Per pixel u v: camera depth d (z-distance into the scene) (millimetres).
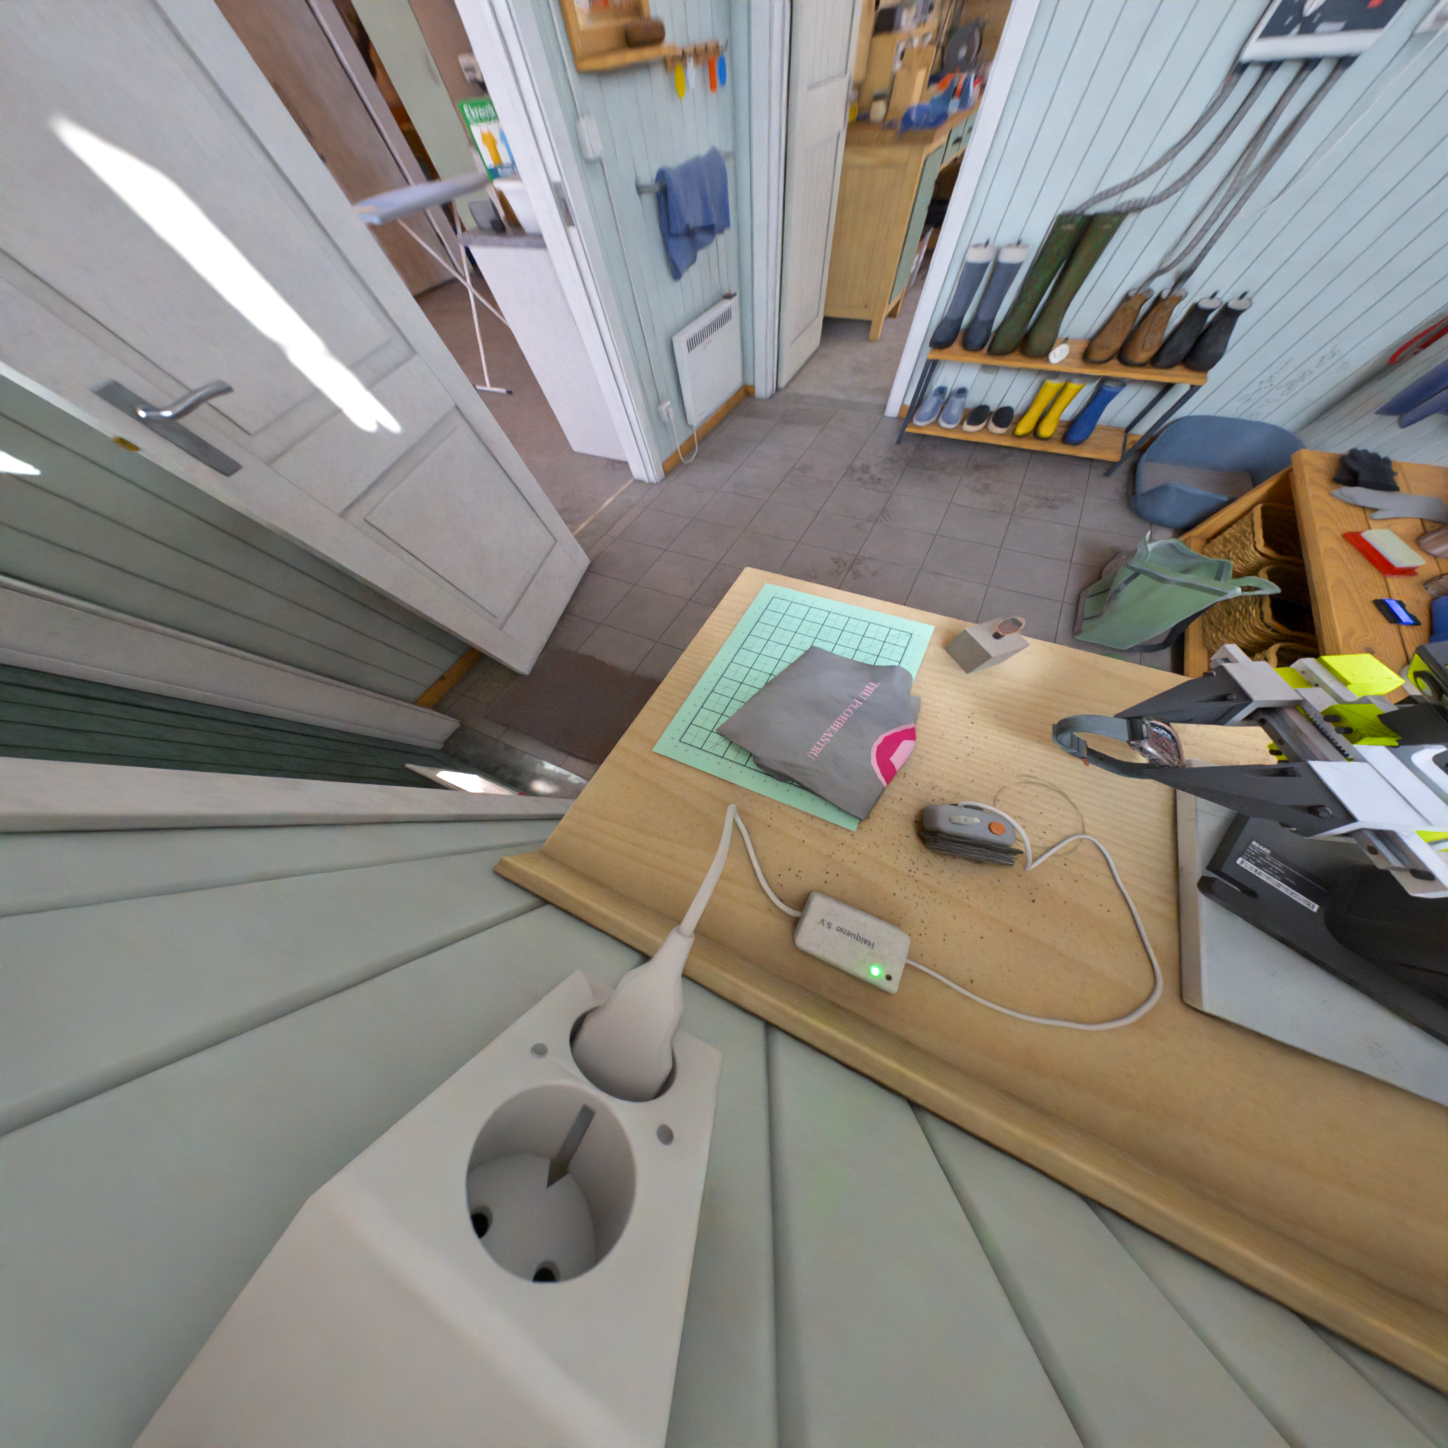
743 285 1908
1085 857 302
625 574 1703
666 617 1567
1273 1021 238
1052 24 1093
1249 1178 219
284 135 626
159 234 533
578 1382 53
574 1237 80
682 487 1989
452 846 298
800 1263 110
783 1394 86
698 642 429
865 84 2032
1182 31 1040
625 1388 54
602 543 1814
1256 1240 190
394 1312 56
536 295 1491
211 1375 54
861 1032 239
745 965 268
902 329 2739
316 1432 51
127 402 527
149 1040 100
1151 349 1431
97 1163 77
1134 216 1323
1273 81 1053
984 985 268
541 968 194
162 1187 77
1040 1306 126
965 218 1460
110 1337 60
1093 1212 183
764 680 396
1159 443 1764
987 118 1253
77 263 480
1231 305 1398
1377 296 1288
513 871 279
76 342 486
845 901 298
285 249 652
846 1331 99
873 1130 176
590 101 1034
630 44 1021
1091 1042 250
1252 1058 242
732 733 354
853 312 2578
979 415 1844
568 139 1020
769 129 1445
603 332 1396
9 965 103
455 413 1004
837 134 1797
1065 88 1168
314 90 2807
